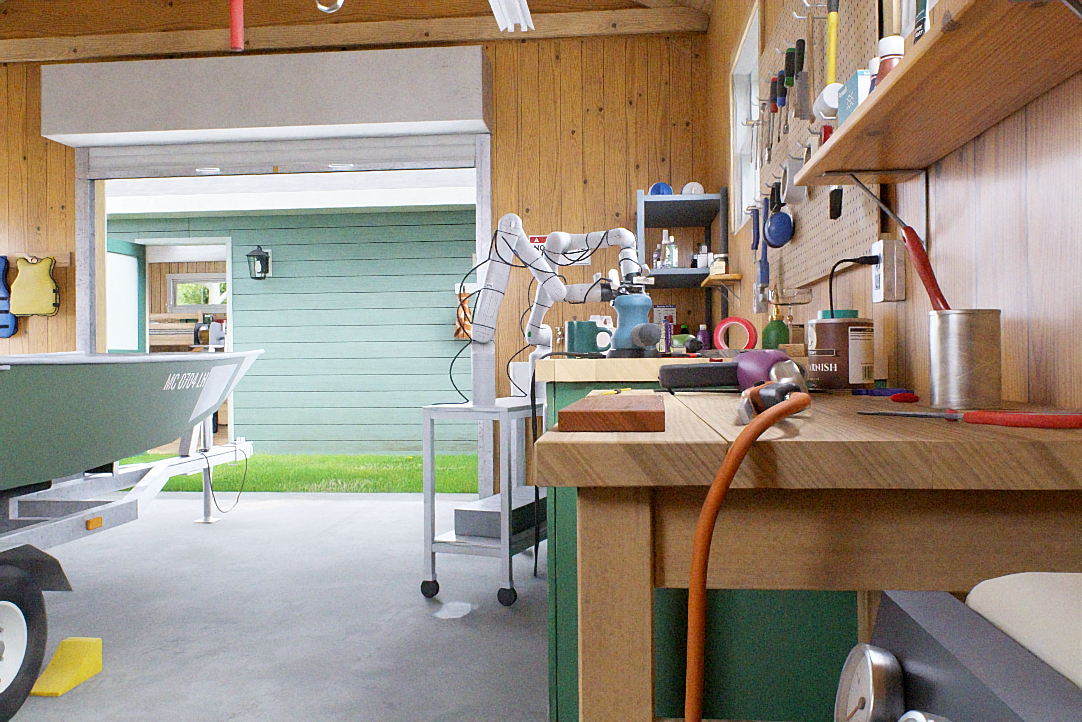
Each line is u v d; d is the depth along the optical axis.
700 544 0.625
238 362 4.032
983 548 0.673
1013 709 0.292
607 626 0.693
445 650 2.737
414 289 8.153
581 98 5.700
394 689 2.417
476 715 2.236
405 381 8.160
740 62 4.049
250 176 8.553
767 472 0.651
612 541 0.693
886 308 1.755
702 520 0.628
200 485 6.248
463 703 2.315
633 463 0.661
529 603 3.253
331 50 5.866
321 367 8.239
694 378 1.401
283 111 5.463
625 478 0.662
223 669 2.587
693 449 0.657
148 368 3.150
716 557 0.693
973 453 0.637
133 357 2.997
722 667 1.786
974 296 1.308
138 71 5.557
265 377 8.293
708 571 0.693
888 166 1.487
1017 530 0.670
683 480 0.658
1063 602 0.369
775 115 2.885
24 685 2.245
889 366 1.738
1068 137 1.025
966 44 0.905
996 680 0.318
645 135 5.659
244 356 4.040
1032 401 1.123
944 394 1.012
